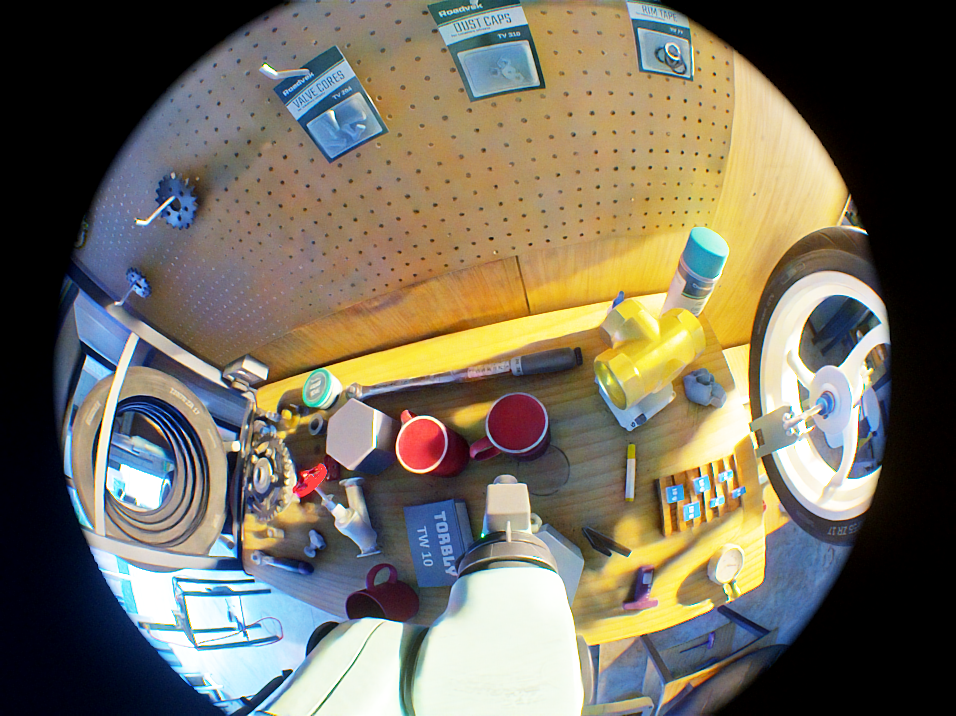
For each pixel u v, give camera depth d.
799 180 0.122
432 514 0.362
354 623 0.099
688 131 0.158
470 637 0.087
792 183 0.138
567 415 0.415
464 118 0.192
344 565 0.406
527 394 0.348
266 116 0.135
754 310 0.483
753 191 0.202
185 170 0.134
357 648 0.078
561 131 0.202
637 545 0.296
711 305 0.485
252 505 0.441
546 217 0.311
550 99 0.168
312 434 0.528
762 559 0.186
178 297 0.316
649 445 0.352
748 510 0.240
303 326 0.503
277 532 0.453
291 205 0.251
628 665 0.602
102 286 0.178
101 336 0.294
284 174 0.209
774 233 0.253
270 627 1.100
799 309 0.254
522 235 0.339
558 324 0.487
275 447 0.486
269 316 0.432
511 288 0.460
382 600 0.286
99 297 0.169
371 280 0.396
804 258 0.182
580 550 0.308
